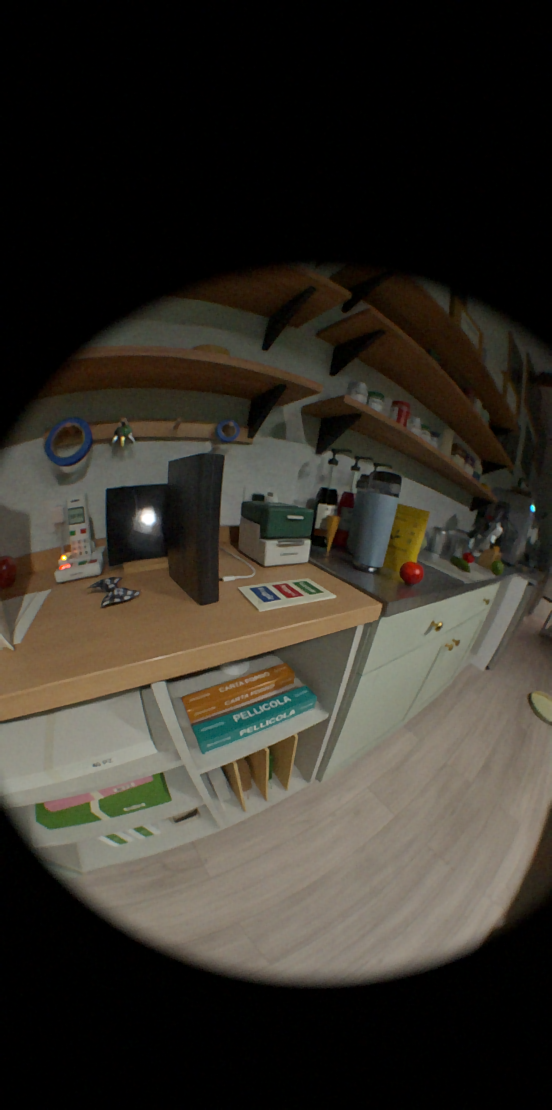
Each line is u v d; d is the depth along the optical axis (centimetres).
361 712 70.8
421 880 58.6
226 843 66.7
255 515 51.6
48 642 21.0
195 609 34.2
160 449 45.9
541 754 111.1
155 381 31.9
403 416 62.6
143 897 38.3
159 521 44.9
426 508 123.2
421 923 42.4
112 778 31.2
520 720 139.3
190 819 61.9
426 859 66.5
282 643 35.1
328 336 45.1
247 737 53.6
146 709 47.0
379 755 113.0
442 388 62.6
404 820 82.9
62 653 20.4
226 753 49.1
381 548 59.0
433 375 55.5
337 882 59.2
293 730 58.1
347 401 48.3
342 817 83.5
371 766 107.0
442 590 61.9
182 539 33.8
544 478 288.8
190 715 52.2
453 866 62.0
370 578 58.6
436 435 81.3
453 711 144.8
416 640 69.3
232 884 53.3
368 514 56.0
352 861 67.0
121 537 40.5
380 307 42.8
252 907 47.2
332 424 62.6
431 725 133.2
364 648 55.8
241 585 43.8
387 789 96.5
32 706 15.3
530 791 89.1
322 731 69.4
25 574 35.1
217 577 35.2
